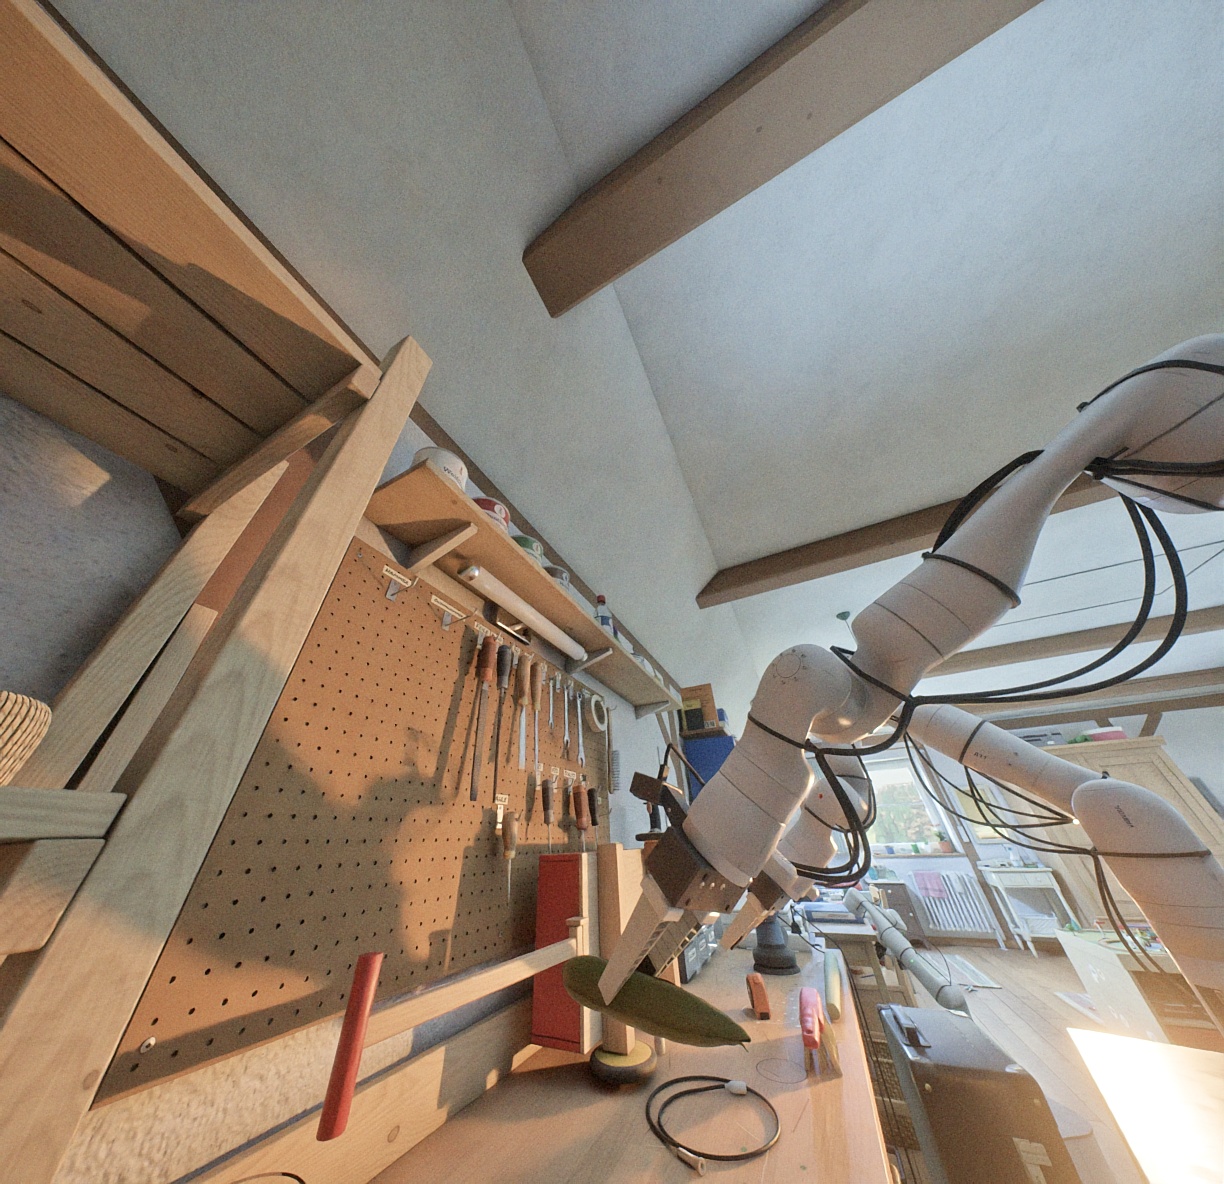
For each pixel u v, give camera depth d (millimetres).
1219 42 747
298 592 231
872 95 706
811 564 1930
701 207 823
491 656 786
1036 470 279
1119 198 929
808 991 695
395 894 525
